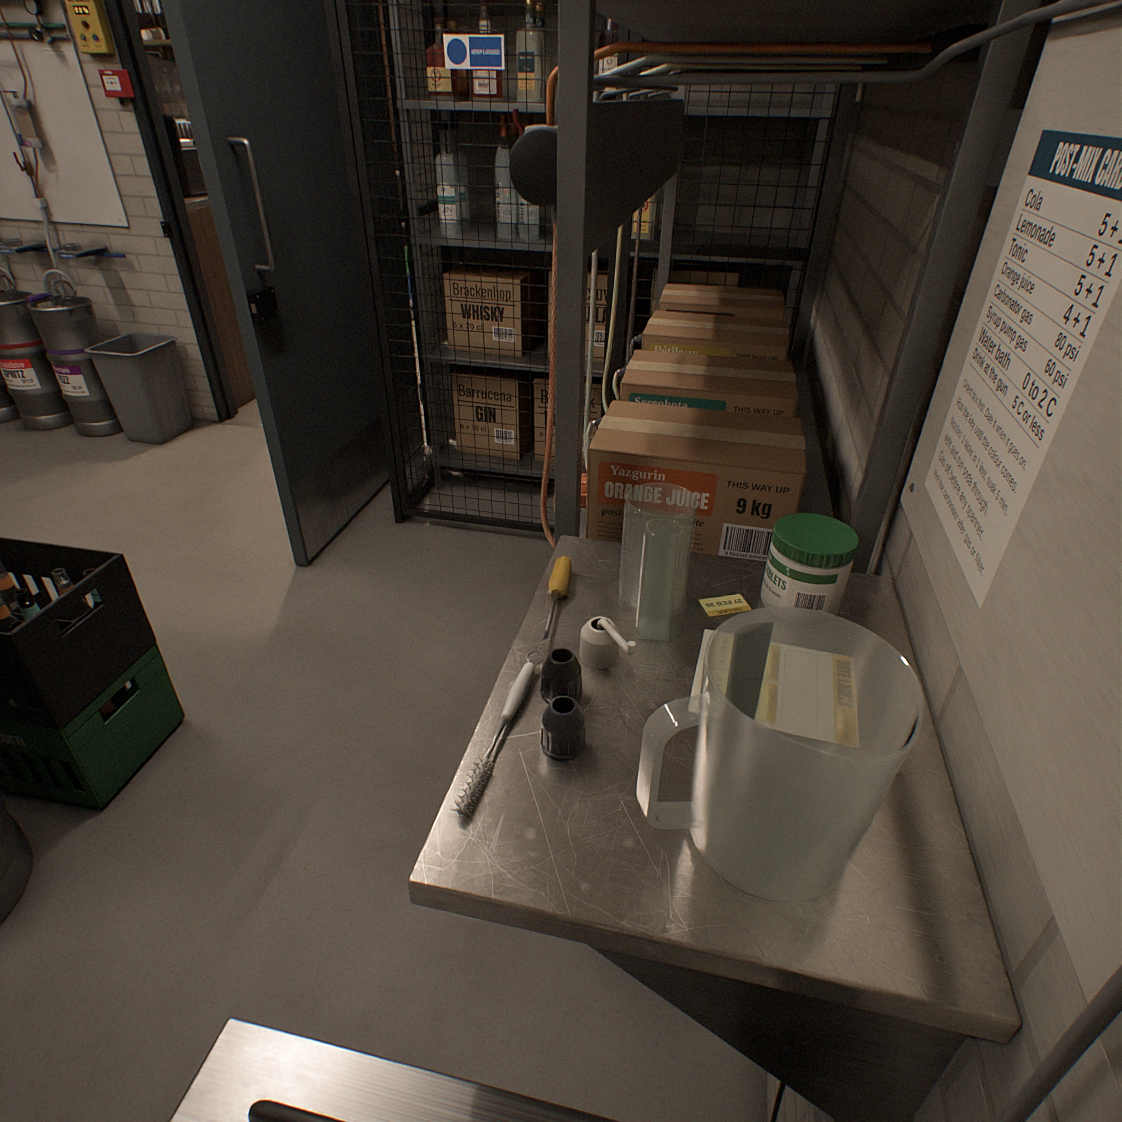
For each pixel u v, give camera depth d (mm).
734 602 784
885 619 765
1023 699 447
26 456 3116
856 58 968
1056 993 405
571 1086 1174
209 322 3273
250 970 1320
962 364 642
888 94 1283
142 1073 1183
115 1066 1191
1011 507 500
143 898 1434
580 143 711
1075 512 416
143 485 2910
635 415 1071
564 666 629
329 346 2381
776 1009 539
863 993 453
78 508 2743
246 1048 548
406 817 1599
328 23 1866
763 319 1546
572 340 818
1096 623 380
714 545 1006
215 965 1327
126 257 3117
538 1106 520
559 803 560
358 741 1784
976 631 532
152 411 3152
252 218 1924
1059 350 462
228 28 1753
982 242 635
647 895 497
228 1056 544
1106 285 416
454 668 2015
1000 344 560
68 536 2573
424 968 1326
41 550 1600
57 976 1309
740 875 490
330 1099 522
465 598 2295
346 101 1954
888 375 988
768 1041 566
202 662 2021
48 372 3269
